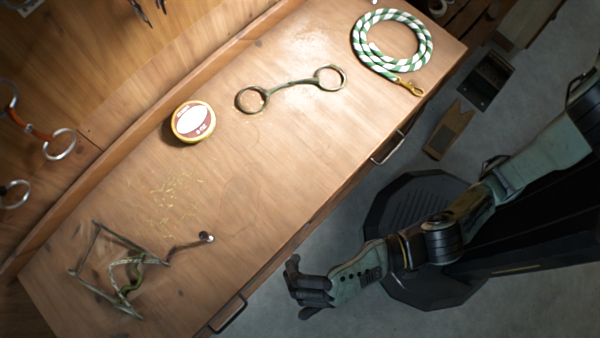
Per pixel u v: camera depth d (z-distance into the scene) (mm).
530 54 2033
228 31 901
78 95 629
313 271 1660
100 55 609
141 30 649
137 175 865
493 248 1055
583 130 483
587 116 461
